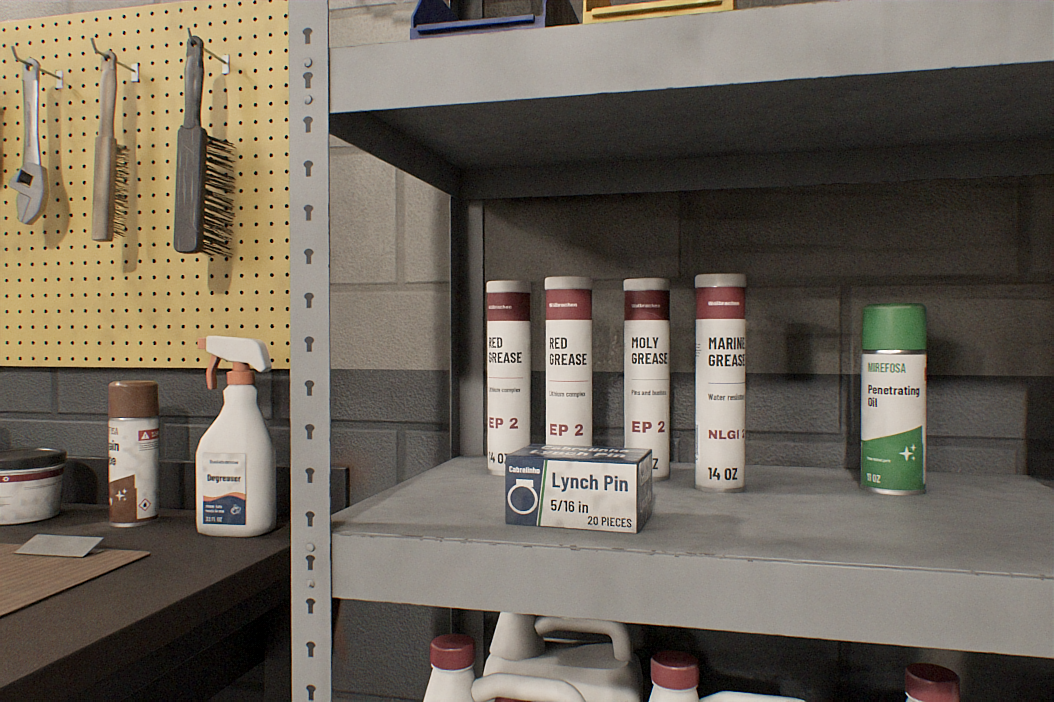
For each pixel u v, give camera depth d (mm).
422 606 1168
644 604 633
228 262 1210
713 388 863
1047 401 972
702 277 870
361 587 690
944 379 999
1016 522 727
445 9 903
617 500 691
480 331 1136
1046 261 970
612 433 1098
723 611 619
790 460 1044
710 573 620
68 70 1273
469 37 660
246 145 1200
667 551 632
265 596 1061
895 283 1010
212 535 1076
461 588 669
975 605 577
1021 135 940
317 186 691
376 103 680
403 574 681
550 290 910
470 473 986
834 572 599
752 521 732
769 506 796
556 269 1113
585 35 637
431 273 1157
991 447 987
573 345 900
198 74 1125
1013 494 854
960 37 573
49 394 1317
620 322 1093
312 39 690
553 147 998
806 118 865
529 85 649
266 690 1138
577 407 902
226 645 1065
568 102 804
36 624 750
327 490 693
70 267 1278
